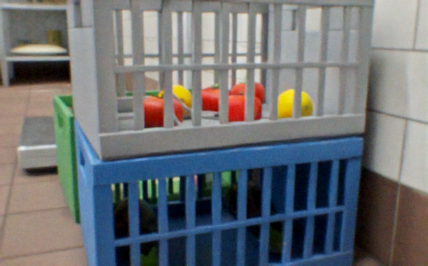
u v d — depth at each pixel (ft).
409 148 2.139
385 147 2.292
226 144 1.919
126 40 9.097
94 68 1.654
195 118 1.843
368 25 2.086
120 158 1.762
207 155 1.884
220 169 1.920
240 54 2.905
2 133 5.397
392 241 2.304
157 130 1.785
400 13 2.131
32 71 12.082
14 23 11.666
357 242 2.563
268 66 1.921
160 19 2.648
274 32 1.903
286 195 2.088
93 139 1.845
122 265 2.313
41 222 2.882
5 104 7.555
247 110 1.932
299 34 1.952
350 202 2.231
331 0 1.970
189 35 4.716
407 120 2.139
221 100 1.873
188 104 2.428
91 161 1.739
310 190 2.126
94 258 1.890
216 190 1.943
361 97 2.162
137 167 1.784
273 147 1.994
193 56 1.785
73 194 2.802
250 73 1.898
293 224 2.796
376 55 2.305
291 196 2.094
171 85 1.772
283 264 2.161
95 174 1.729
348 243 2.286
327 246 2.241
